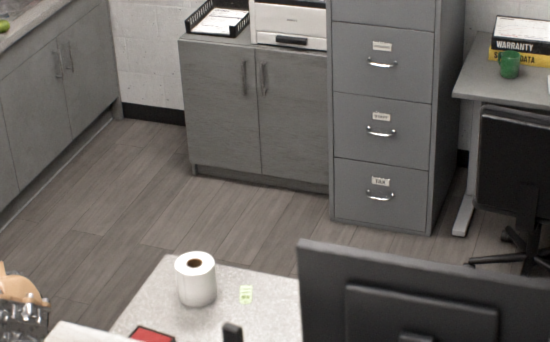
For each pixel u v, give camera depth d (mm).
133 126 5111
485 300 1829
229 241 4176
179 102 5020
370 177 4085
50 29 4340
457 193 4427
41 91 4352
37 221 4362
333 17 3752
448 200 4380
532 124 3199
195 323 2356
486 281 1801
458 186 4478
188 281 2368
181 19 4748
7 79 4070
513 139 3264
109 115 5159
